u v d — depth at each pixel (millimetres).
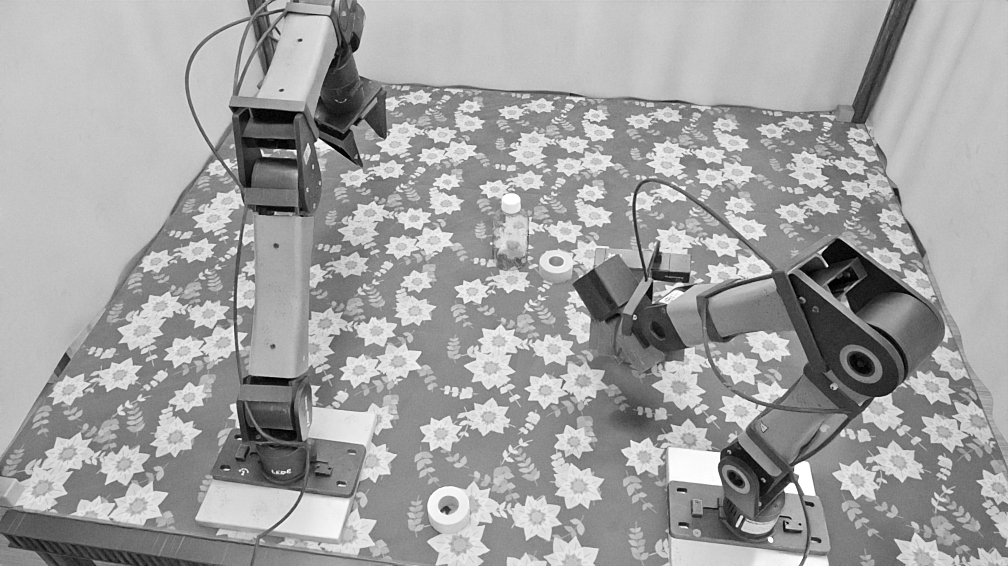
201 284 1236
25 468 982
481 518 930
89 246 1153
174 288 1229
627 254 965
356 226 1343
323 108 1102
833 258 674
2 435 995
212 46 1484
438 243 1309
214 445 1008
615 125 1584
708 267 1262
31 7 988
